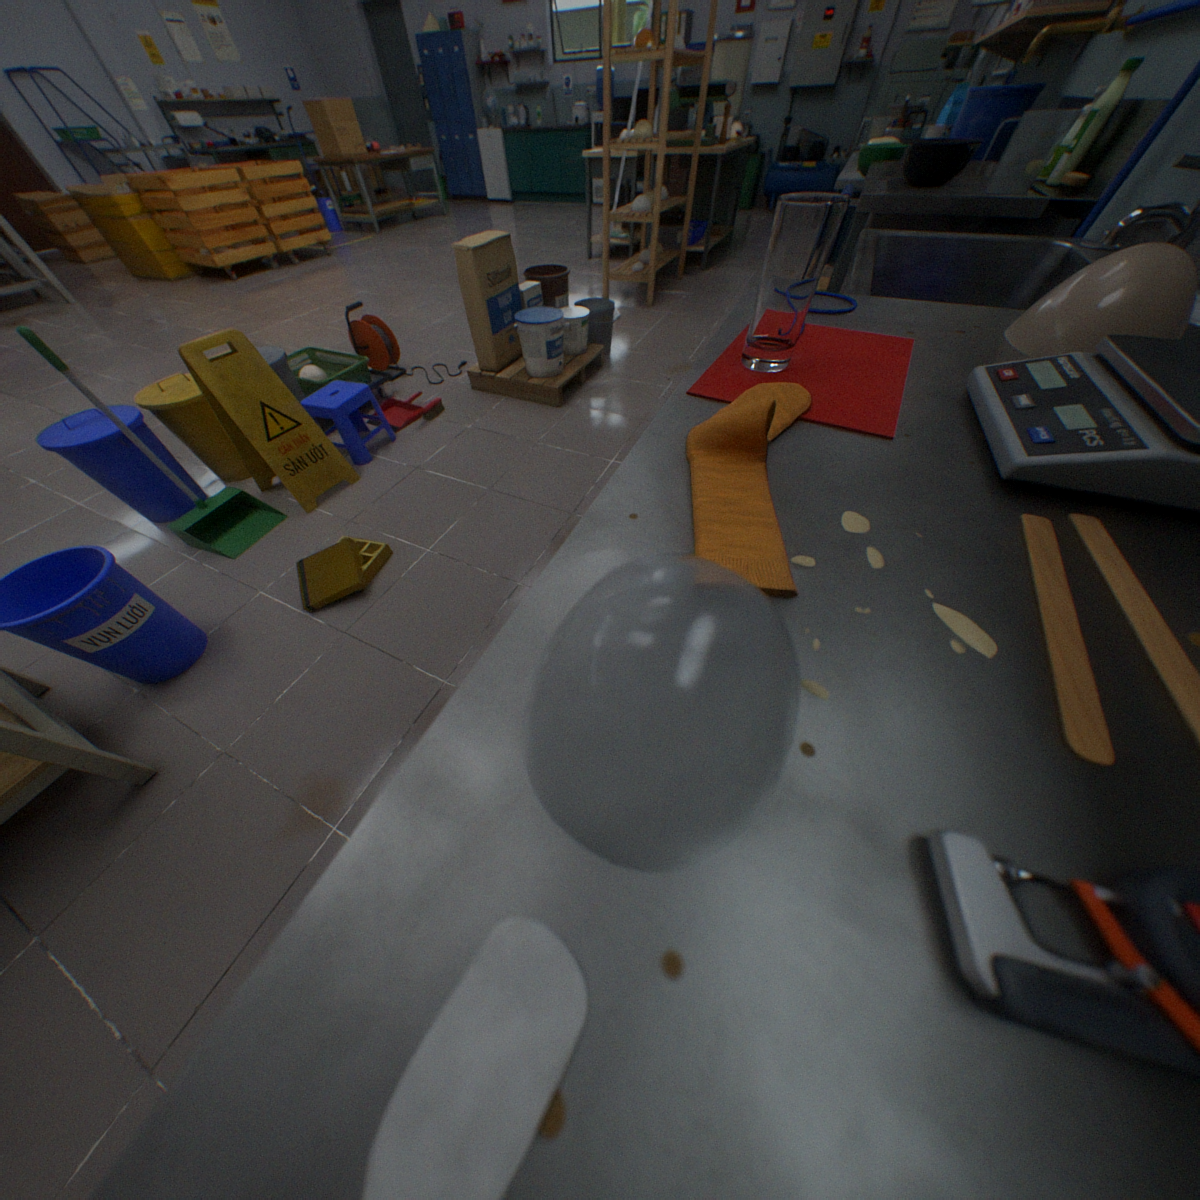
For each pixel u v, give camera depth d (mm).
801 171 5354
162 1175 120
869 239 983
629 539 289
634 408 2157
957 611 241
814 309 574
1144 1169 116
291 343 2933
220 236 3893
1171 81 922
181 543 1572
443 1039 133
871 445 357
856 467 336
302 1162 121
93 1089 686
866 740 195
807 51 4778
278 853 899
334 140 4925
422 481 1788
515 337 2274
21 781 846
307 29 6849
